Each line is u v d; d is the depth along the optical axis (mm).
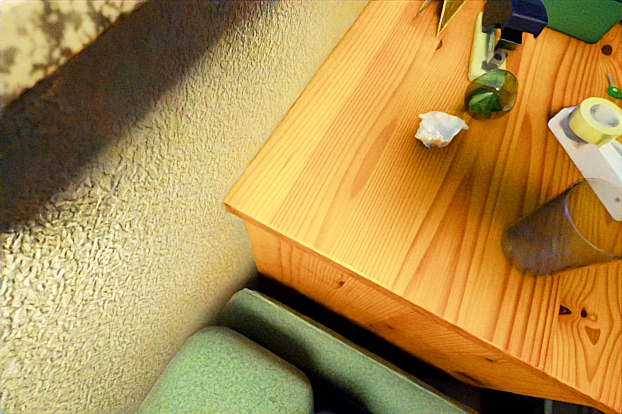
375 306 420
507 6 396
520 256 347
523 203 376
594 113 388
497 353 320
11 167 133
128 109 175
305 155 382
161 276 306
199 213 317
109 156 178
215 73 232
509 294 329
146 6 156
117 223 211
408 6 517
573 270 345
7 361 181
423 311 324
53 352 213
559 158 409
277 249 422
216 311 564
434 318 326
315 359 416
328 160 381
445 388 950
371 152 391
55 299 192
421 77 451
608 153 374
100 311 241
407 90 439
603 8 465
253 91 300
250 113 316
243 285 669
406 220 355
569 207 378
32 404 219
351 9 456
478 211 367
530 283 335
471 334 312
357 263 330
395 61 461
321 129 400
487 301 324
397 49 472
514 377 379
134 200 216
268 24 268
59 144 148
